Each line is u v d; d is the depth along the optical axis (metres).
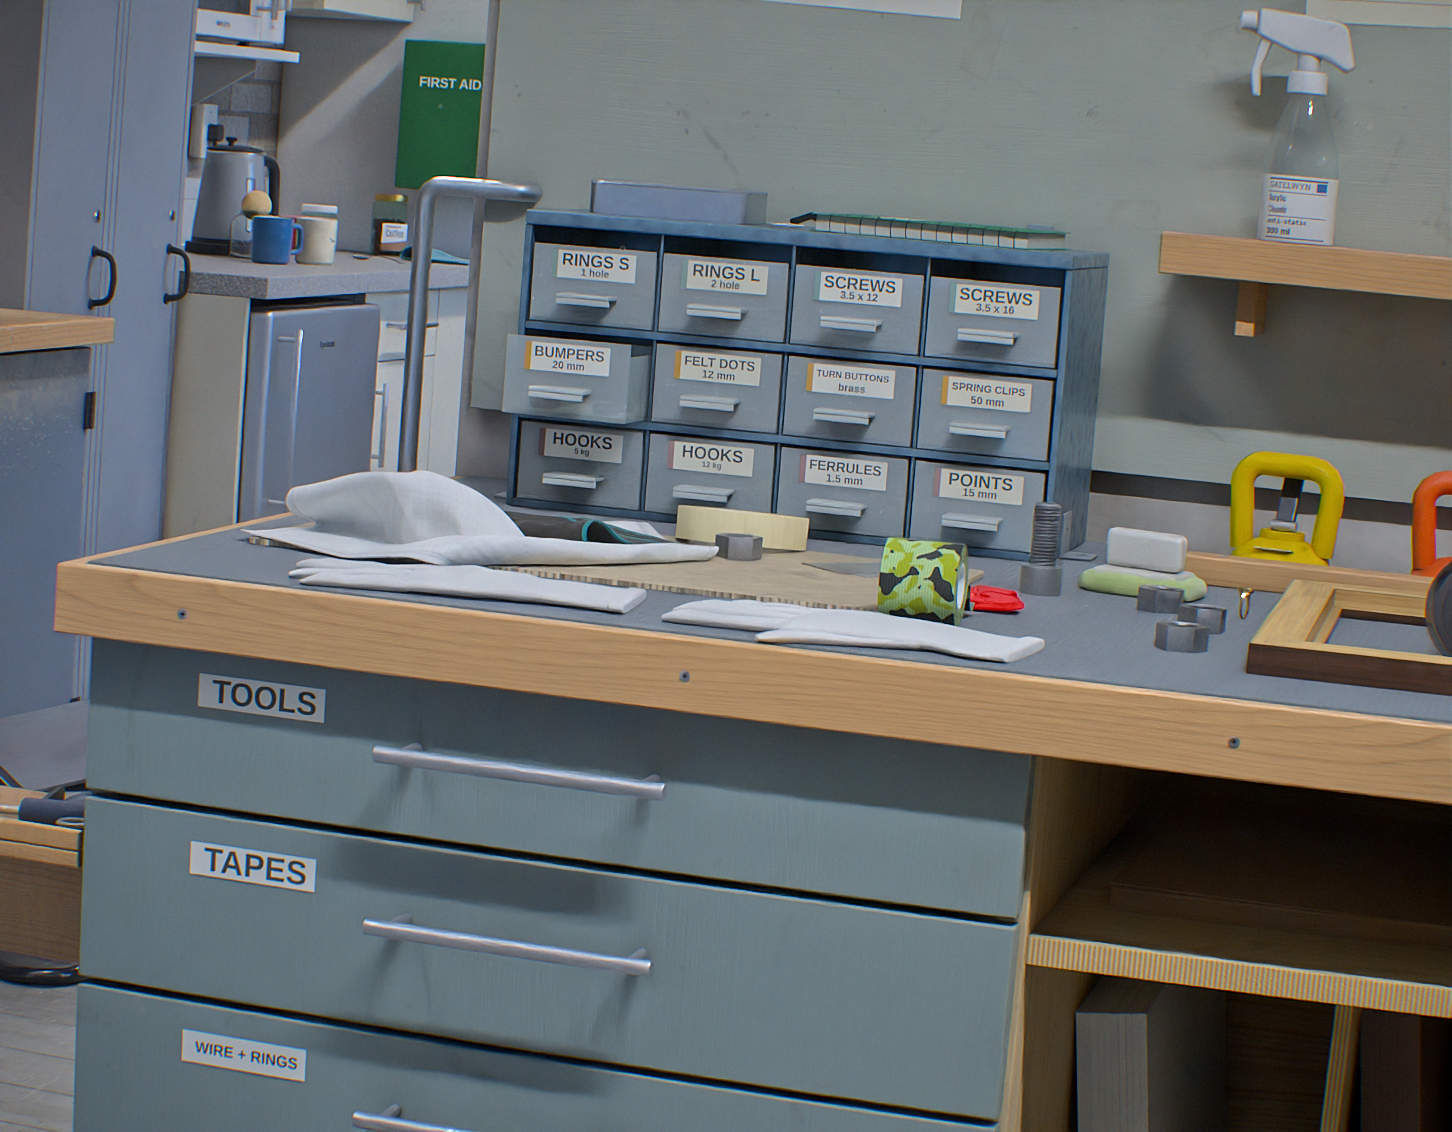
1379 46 2.580
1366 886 2.164
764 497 2.648
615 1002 2.070
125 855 2.156
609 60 2.759
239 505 5.909
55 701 5.184
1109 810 2.306
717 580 2.246
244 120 7.138
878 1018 2.023
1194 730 1.929
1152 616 2.263
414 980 2.107
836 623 2.038
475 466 2.847
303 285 5.985
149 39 5.624
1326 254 2.498
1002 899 1.993
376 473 2.274
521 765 2.036
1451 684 1.995
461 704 2.079
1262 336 2.630
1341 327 2.612
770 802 2.028
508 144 2.791
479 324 2.814
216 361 5.870
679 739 2.041
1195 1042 2.490
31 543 5.046
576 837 2.066
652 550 2.297
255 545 2.276
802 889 2.028
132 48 5.564
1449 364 2.590
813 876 2.025
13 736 4.661
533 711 2.066
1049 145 2.663
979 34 2.670
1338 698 1.955
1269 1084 2.688
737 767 2.032
